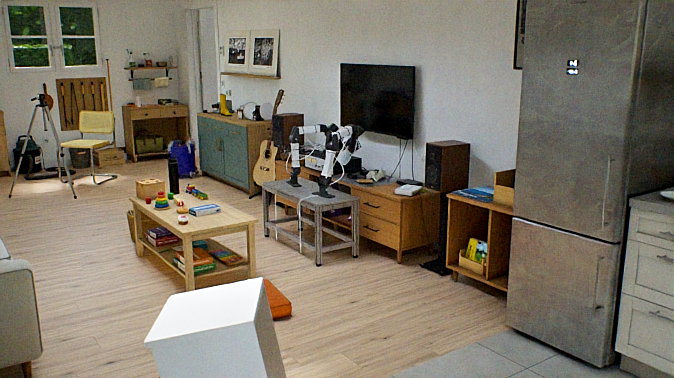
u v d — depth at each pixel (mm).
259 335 2245
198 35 8940
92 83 8189
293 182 4984
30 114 7872
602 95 2800
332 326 3555
